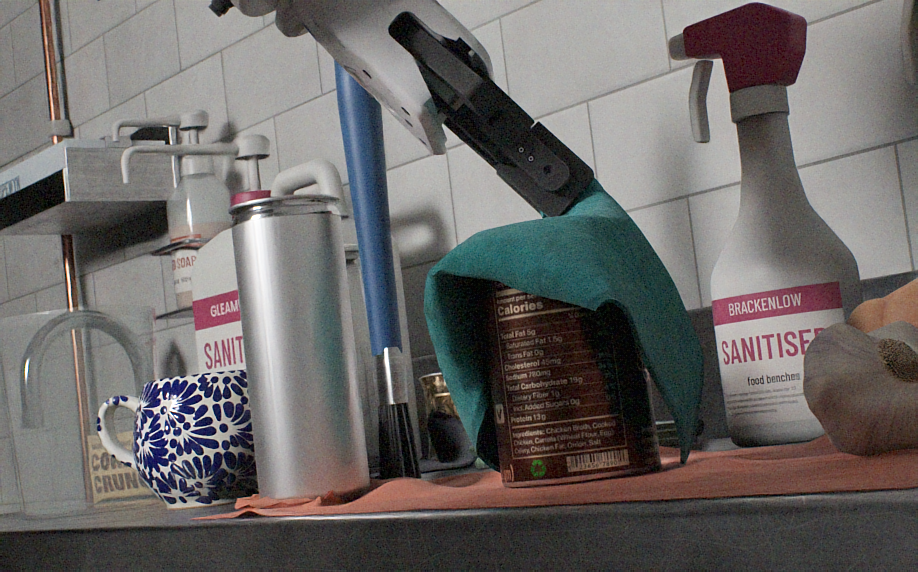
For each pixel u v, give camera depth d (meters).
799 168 1.159
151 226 1.989
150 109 1.979
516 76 1.411
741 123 0.965
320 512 0.732
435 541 0.630
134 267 2.031
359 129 1.081
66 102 2.179
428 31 0.767
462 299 0.744
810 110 1.149
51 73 2.152
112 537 0.868
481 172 1.456
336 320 0.812
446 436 1.236
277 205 0.809
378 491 0.791
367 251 1.077
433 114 0.788
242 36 1.792
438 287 0.731
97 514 1.101
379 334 1.072
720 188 1.221
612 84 1.313
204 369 1.473
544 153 0.783
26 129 2.293
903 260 1.089
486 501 0.659
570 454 0.711
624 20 1.299
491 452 0.778
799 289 0.921
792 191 0.946
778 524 0.488
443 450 1.263
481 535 0.606
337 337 0.811
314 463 0.795
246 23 1.784
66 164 1.826
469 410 0.755
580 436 0.712
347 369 0.813
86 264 2.147
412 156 1.541
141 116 2.000
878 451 0.648
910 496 0.451
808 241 0.928
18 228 1.978
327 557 0.694
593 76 1.331
